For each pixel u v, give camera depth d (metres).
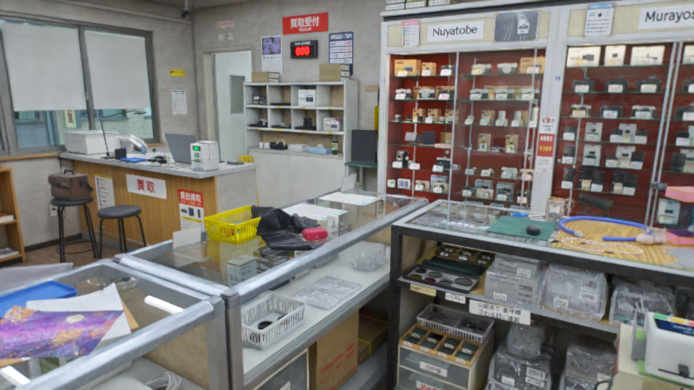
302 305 1.749
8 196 3.951
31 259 4.102
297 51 4.712
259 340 1.633
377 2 4.180
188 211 3.679
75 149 4.339
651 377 0.675
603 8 2.867
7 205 3.997
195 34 5.545
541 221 2.067
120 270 1.478
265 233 1.803
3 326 1.101
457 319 2.395
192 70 5.622
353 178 2.757
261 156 5.001
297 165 4.726
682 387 0.653
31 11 4.076
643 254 1.641
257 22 4.987
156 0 5.002
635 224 1.994
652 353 0.663
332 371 2.111
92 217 4.527
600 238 1.825
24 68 4.161
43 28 4.251
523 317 1.785
